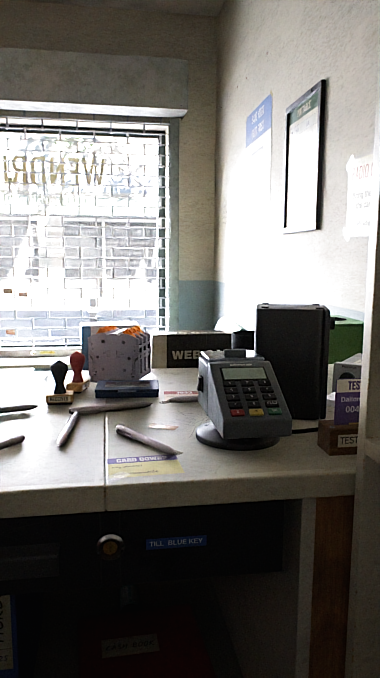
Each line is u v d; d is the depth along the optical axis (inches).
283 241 83.26
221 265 128.08
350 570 24.57
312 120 70.18
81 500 22.52
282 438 28.74
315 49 69.53
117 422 31.32
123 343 40.37
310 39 71.14
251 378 27.20
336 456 26.17
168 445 26.20
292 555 26.49
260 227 95.10
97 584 23.87
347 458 25.92
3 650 30.77
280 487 23.87
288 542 27.05
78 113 126.72
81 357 37.87
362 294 57.90
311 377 31.43
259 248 96.28
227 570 24.77
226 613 41.90
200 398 30.62
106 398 36.70
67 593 45.91
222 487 23.44
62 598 45.23
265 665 31.48
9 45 122.25
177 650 36.89
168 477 23.52
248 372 27.56
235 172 112.92
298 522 25.57
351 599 24.51
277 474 23.94
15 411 32.96
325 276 67.57
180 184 132.87
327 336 30.95
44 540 23.18
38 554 22.38
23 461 25.25
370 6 55.14
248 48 101.30
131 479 23.28
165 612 40.84
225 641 40.29
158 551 24.09
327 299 67.08
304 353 31.28
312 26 70.39
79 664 35.90
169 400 35.36
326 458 25.90
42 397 36.79
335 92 63.77
